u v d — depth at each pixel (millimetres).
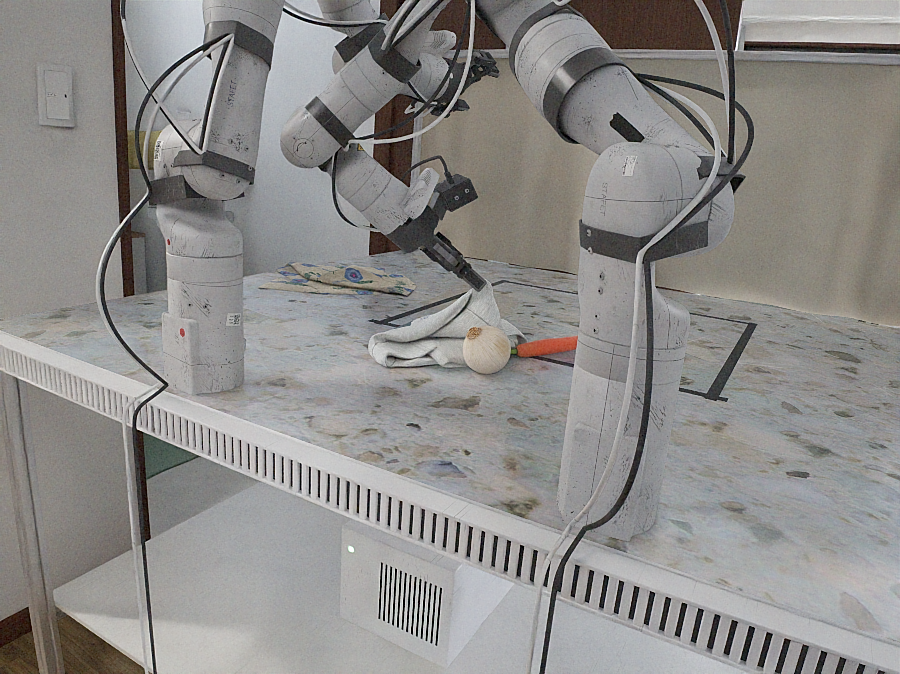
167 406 775
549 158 1854
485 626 1226
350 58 941
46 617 1190
